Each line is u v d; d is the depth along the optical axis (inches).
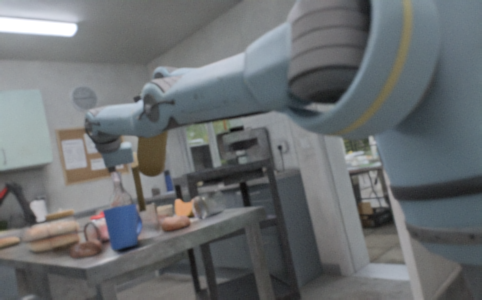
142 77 192.21
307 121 18.72
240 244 136.61
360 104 16.42
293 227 126.00
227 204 139.17
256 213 51.68
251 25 142.38
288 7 129.79
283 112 21.03
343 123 17.36
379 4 15.46
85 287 54.96
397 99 16.67
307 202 133.19
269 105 21.05
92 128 40.57
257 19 140.00
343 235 125.43
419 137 20.32
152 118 30.04
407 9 15.70
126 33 151.25
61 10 122.38
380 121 17.53
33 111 143.42
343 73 16.92
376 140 24.63
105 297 37.13
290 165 136.37
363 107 16.53
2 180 143.79
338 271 127.17
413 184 21.44
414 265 69.89
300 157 133.23
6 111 137.38
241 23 145.83
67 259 43.62
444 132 19.25
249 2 141.82
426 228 21.49
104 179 169.96
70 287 53.65
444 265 80.59
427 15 16.26
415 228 22.42
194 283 116.12
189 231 44.23
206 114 26.16
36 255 53.57
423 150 20.28
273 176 99.53
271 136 141.13
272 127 140.28
